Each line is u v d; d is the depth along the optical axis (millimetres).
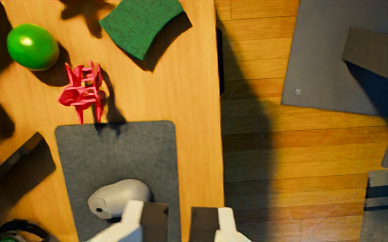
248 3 1044
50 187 560
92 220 587
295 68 1130
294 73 1138
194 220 119
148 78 468
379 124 1229
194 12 423
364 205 1408
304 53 1103
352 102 1180
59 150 523
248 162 1328
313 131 1254
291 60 1117
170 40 441
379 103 1177
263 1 1039
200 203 568
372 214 1425
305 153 1300
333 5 1024
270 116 1232
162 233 116
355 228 1470
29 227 595
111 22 407
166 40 441
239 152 1308
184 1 416
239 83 1176
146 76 466
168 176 541
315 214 1439
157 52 450
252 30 1085
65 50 450
